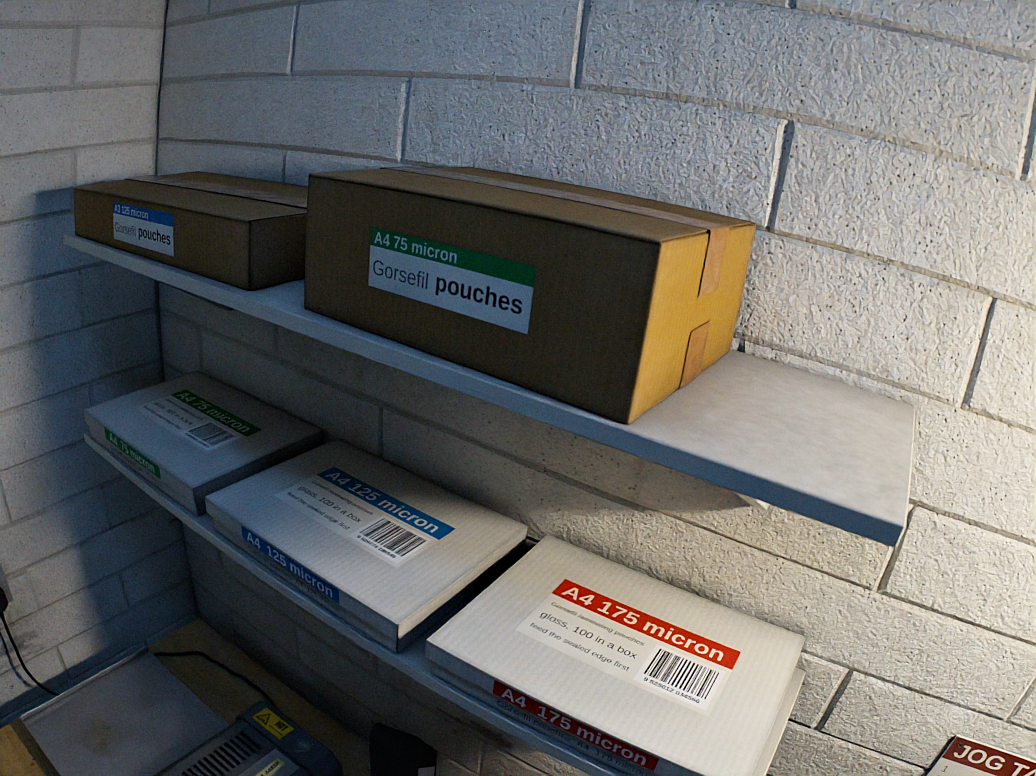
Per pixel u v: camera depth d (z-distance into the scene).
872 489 0.416
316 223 0.592
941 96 0.487
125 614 1.334
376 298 0.573
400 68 0.782
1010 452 0.534
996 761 0.591
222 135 0.995
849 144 0.548
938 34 0.471
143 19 0.977
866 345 0.592
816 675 0.705
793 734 0.741
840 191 0.566
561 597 0.731
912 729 0.650
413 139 0.802
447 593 0.732
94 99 0.962
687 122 0.624
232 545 0.819
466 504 0.888
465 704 0.647
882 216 0.551
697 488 0.730
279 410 1.074
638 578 0.777
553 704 0.587
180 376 1.148
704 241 0.488
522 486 0.860
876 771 0.687
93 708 1.029
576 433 0.488
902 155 0.524
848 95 0.534
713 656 0.658
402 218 0.533
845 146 0.551
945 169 0.506
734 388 0.562
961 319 0.534
